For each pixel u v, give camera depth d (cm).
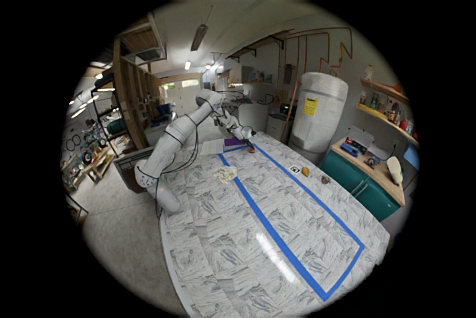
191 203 54.3
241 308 12.2
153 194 35.9
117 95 68.1
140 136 134.5
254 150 93.9
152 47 73.4
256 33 125.0
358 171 53.7
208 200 56.8
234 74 212.9
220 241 38.5
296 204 53.5
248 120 189.8
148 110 174.1
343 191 56.0
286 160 87.3
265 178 71.1
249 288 20.5
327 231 36.9
